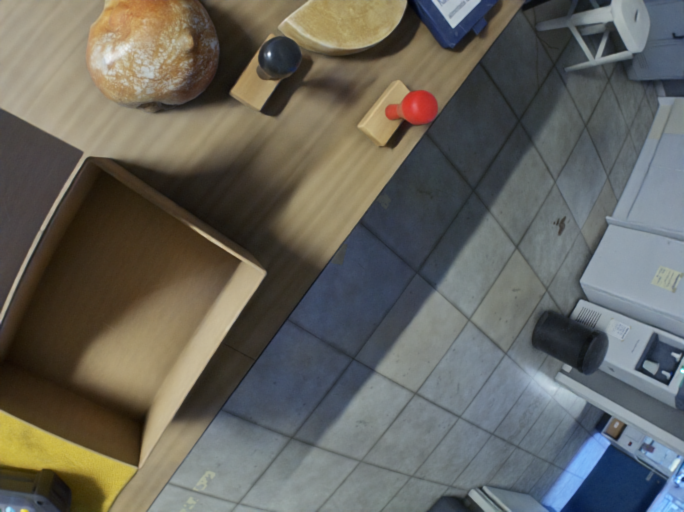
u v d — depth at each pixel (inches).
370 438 67.50
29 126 5.96
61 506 10.59
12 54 7.94
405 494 78.09
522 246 71.62
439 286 64.38
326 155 13.26
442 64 14.23
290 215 13.29
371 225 55.58
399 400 67.81
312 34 10.84
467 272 66.49
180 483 53.00
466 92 56.69
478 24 13.74
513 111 62.03
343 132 13.29
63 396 10.74
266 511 62.10
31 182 6.78
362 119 13.16
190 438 13.79
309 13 10.54
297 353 55.89
